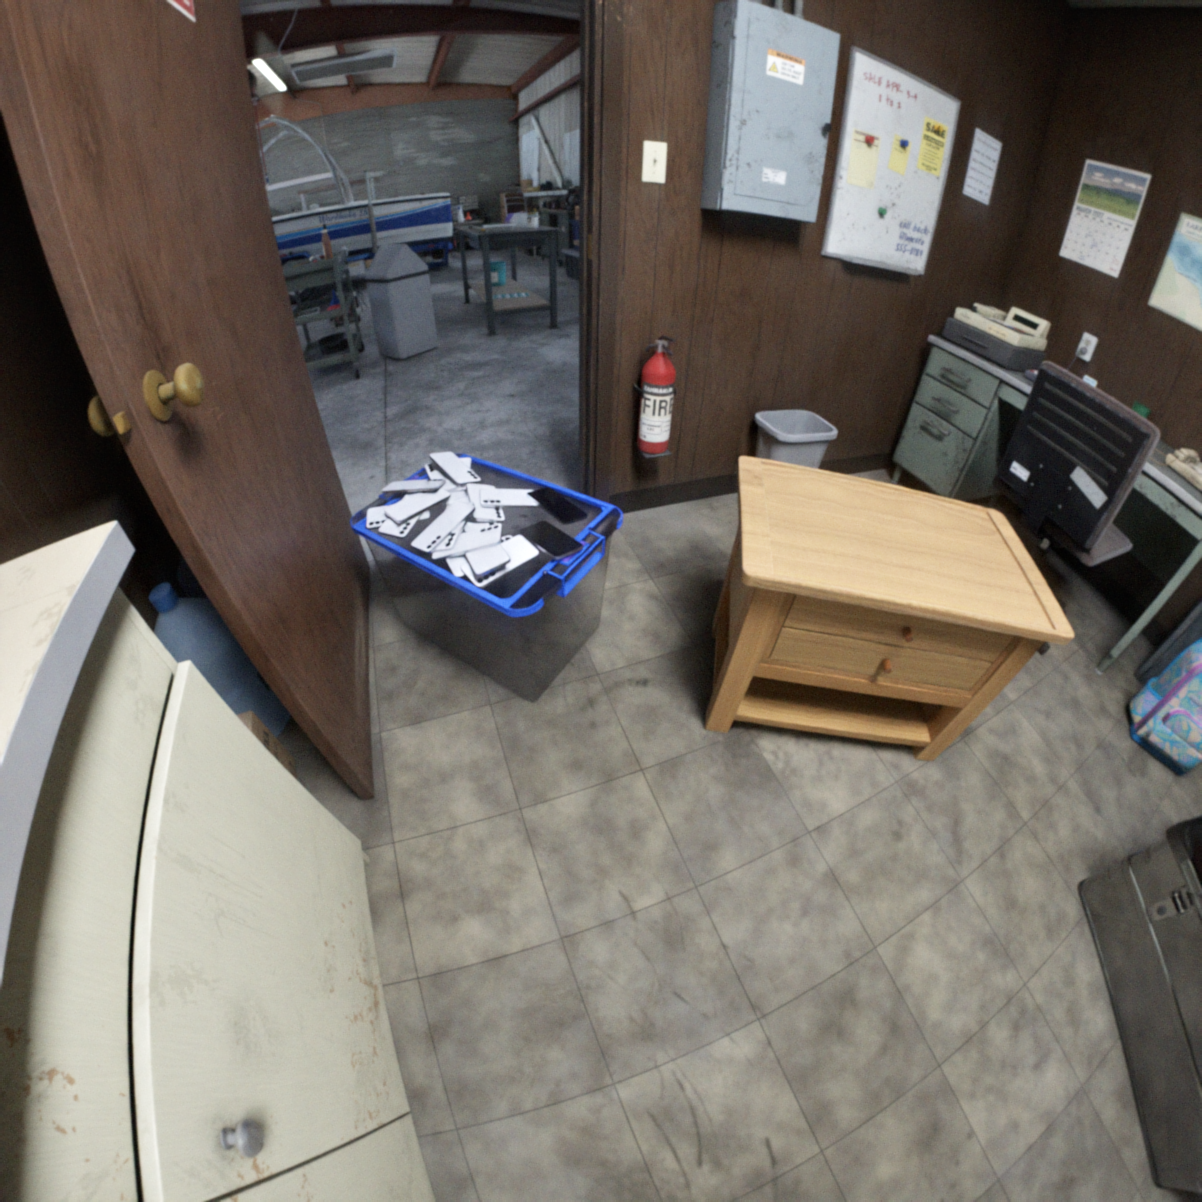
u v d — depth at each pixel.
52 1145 0.099
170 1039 0.227
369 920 0.776
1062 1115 0.451
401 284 2.994
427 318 3.311
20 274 0.536
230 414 0.647
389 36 3.387
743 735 1.205
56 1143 0.102
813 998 0.754
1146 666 1.209
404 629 1.453
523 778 1.125
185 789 0.393
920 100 0.986
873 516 0.967
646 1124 0.607
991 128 1.078
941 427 1.748
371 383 3.016
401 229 5.884
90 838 0.258
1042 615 0.756
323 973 0.526
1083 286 1.289
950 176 1.216
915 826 0.997
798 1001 0.753
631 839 1.020
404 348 3.297
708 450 1.809
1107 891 0.710
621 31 0.763
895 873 0.922
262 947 0.418
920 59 0.884
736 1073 0.665
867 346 1.688
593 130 0.952
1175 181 0.735
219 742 0.489
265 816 0.547
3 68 0.123
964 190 1.265
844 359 1.702
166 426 0.457
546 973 0.816
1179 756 0.915
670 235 1.207
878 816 1.026
